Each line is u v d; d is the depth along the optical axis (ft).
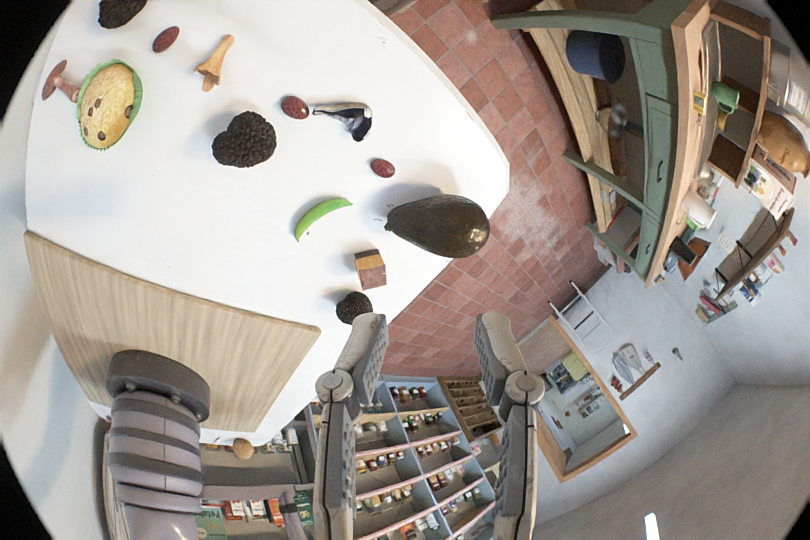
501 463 0.172
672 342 6.716
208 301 0.775
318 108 0.515
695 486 2.326
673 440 5.266
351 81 0.530
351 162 0.701
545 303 9.633
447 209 0.775
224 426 1.431
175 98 0.331
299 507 3.168
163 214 0.507
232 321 0.856
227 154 0.430
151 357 0.717
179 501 0.459
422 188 0.862
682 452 4.274
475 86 3.046
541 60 2.908
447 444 8.047
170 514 0.384
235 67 0.369
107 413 0.804
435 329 7.382
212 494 0.698
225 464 3.434
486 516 6.446
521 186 4.809
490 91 3.164
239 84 0.407
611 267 9.483
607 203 5.443
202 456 3.159
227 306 0.845
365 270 0.887
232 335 0.902
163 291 0.629
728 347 4.098
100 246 0.400
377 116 0.630
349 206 0.802
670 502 2.688
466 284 6.422
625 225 6.233
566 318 10.371
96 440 0.782
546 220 5.915
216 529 2.013
